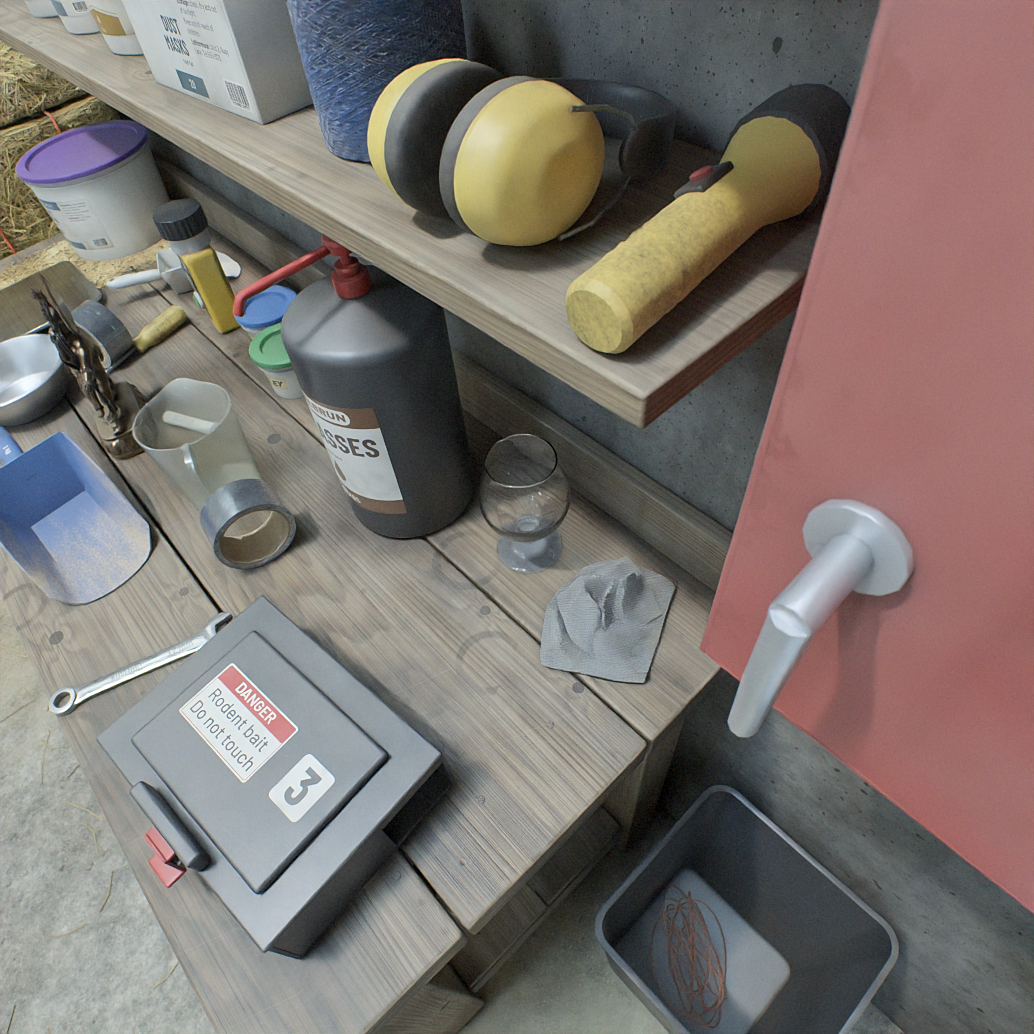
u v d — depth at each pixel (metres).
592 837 1.193
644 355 0.320
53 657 0.742
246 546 0.802
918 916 0.851
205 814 0.534
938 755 0.262
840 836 0.886
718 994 1.177
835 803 0.845
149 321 1.141
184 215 0.954
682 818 0.978
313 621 0.746
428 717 0.667
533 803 0.609
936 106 0.138
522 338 0.349
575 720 0.654
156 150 1.389
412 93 0.347
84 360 0.854
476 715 0.665
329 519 0.835
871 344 0.183
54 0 0.747
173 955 1.294
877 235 0.164
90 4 0.662
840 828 0.873
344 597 0.762
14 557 0.752
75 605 0.784
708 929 1.253
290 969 0.540
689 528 0.693
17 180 1.310
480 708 0.669
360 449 0.684
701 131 0.449
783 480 0.239
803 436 0.221
